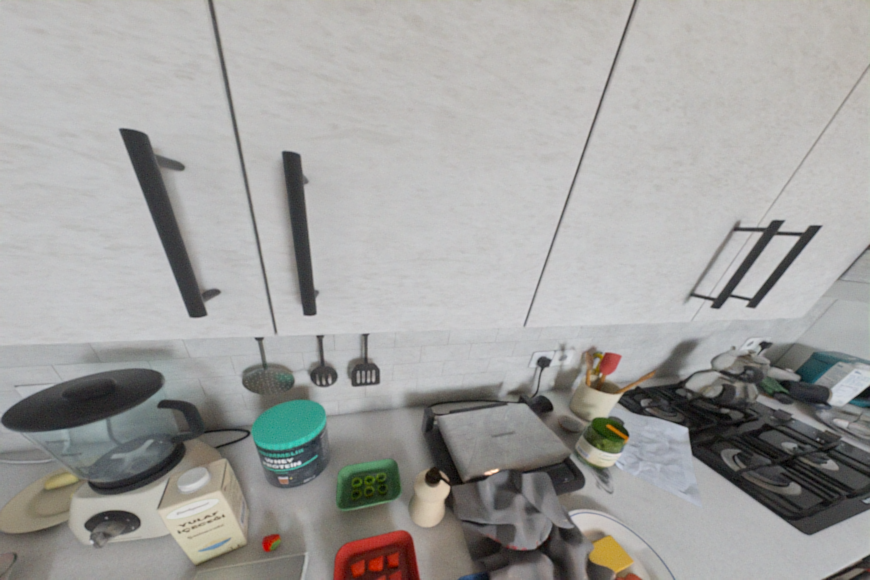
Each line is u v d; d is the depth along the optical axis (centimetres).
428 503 48.2
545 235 29.6
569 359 91.4
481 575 42.6
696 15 22.6
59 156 17.5
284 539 47.1
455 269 29.0
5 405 53.7
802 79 27.9
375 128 21.0
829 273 48.3
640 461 69.8
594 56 22.2
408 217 25.0
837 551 52.3
